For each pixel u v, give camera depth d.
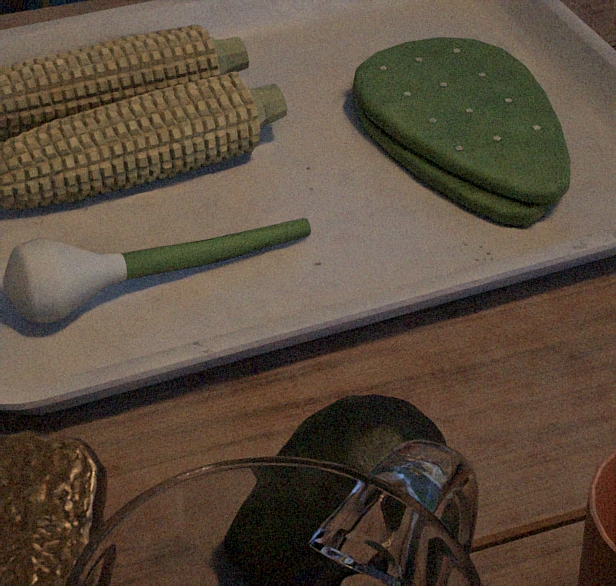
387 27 0.938
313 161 0.825
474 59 0.867
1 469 0.585
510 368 0.704
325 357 0.708
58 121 0.783
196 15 0.910
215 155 0.799
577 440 0.668
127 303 0.731
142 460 0.655
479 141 0.803
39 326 0.717
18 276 0.692
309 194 0.802
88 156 0.768
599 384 0.697
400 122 0.816
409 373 0.700
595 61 0.870
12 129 0.814
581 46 0.881
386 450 0.576
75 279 0.698
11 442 0.589
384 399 0.598
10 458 0.587
